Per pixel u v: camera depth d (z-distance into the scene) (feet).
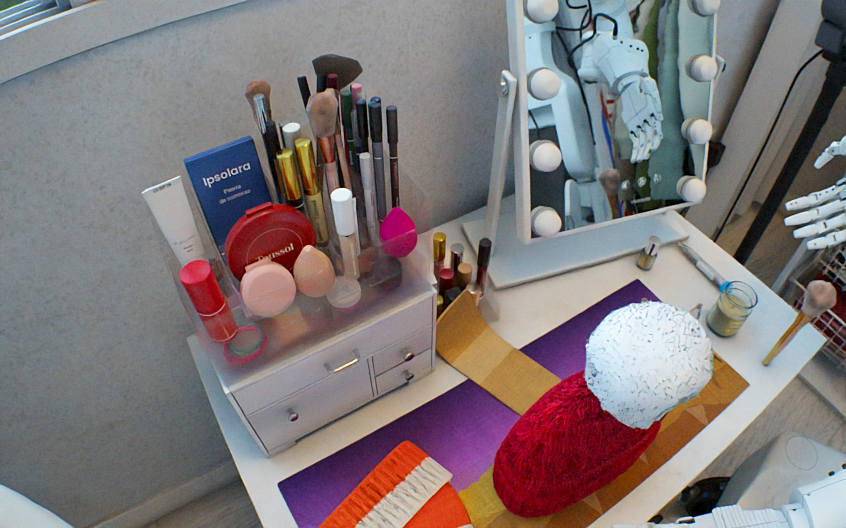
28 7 1.522
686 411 2.115
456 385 2.209
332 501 1.854
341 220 1.451
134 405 2.552
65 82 1.442
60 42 1.345
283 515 1.811
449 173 2.792
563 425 1.398
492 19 2.263
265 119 1.472
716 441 2.017
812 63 4.004
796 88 4.056
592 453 1.520
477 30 2.261
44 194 1.621
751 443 3.793
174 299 2.280
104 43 1.432
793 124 4.502
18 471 2.323
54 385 2.152
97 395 2.353
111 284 2.027
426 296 1.832
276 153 1.435
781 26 3.389
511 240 2.741
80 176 1.669
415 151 2.548
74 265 1.866
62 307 1.942
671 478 1.916
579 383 1.403
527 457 1.479
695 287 2.596
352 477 1.922
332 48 1.937
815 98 4.475
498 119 2.132
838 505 1.159
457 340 2.299
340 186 1.711
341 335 1.714
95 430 2.492
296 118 2.055
